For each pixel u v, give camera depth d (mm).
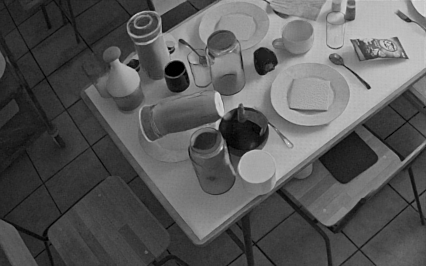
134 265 1783
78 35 2827
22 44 2875
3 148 2265
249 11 1939
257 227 2356
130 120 1720
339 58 1848
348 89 1764
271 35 1899
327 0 1989
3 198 2381
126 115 1730
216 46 1603
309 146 1685
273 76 1811
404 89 1803
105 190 1915
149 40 1608
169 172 1632
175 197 1593
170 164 1645
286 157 1665
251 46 1846
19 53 2840
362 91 1788
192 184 1615
